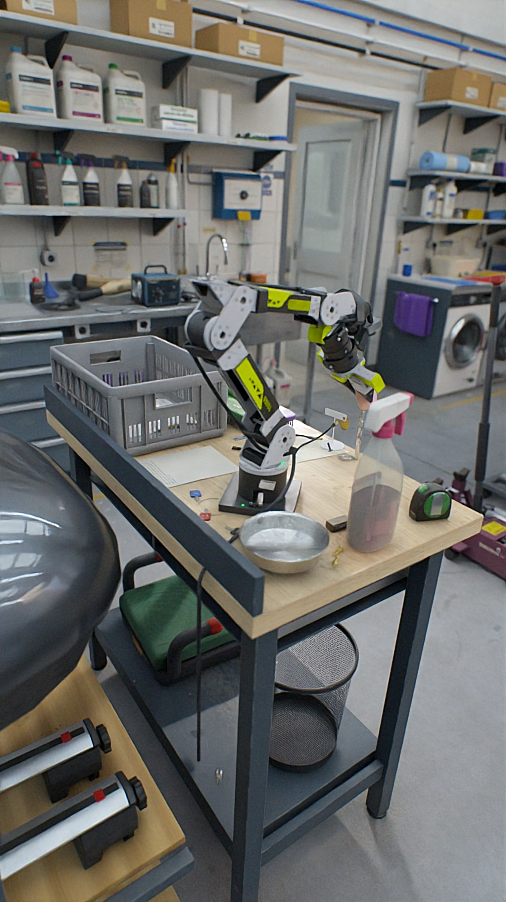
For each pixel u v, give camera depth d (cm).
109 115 282.1
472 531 109.6
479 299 446.5
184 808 145.8
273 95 350.2
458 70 387.1
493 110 418.2
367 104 391.5
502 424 411.9
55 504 89.7
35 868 98.9
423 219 424.1
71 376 136.4
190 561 94.5
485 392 235.8
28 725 125.0
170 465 124.0
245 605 81.6
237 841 113.3
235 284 93.8
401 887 131.2
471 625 213.8
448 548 251.5
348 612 111.1
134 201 324.8
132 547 251.1
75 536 87.7
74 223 310.4
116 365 158.5
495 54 434.7
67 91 264.8
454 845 140.2
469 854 138.4
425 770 158.4
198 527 89.2
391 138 414.1
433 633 209.0
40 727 124.7
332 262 473.9
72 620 81.2
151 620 165.5
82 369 129.1
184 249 349.6
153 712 147.1
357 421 405.3
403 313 448.0
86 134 292.5
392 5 368.6
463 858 137.5
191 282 87.7
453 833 142.9
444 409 436.7
